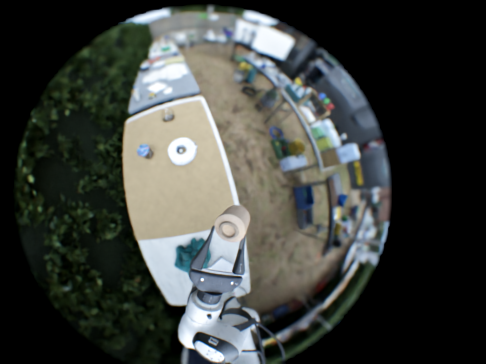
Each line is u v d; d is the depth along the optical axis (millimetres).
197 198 567
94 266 306
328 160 502
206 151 581
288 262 1239
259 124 1374
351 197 1286
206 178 573
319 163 618
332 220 551
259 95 1422
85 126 361
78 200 342
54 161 174
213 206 564
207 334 79
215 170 575
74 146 303
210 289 157
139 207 565
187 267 419
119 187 732
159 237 555
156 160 580
